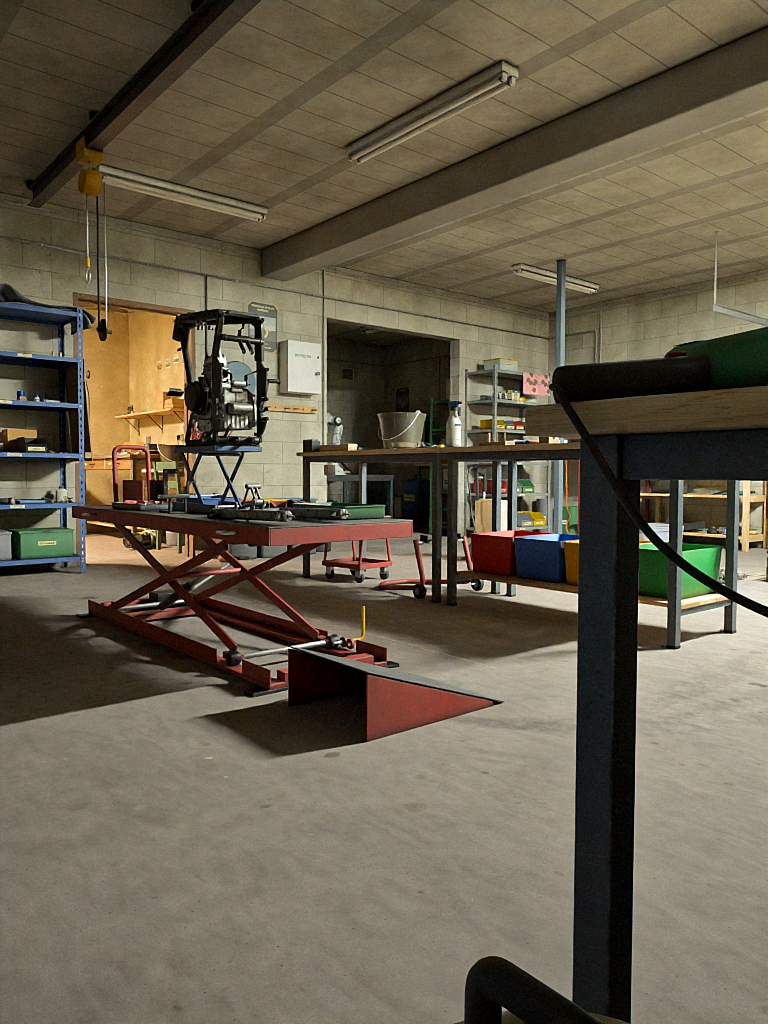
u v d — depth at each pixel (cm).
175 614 368.9
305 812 159.3
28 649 305.2
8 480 544.9
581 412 65.3
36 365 553.5
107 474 904.7
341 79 379.7
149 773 179.7
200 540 642.3
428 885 131.2
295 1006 101.3
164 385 838.5
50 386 560.9
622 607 67.5
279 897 127.4
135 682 257.7
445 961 110.8
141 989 104.6
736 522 338.5
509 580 381.6
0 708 228.8
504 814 158.7
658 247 659.0
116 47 351.7
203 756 190.6
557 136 420.8
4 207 537.0
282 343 680.3
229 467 657.3
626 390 68.5
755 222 592.8
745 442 58.3
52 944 114.5
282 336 686.9
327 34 340.8
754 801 165.4
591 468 68.2
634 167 487.3
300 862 138.8
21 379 548.1
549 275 736.5
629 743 69.0
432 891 129.3
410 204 515.8
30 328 550.7
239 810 160.2
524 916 122.1
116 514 331.7
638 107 382.1
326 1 316.9
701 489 782.5
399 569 563.6
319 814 158.4
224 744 199.1
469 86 378.0
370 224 549.7
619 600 67.1
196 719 219.2
